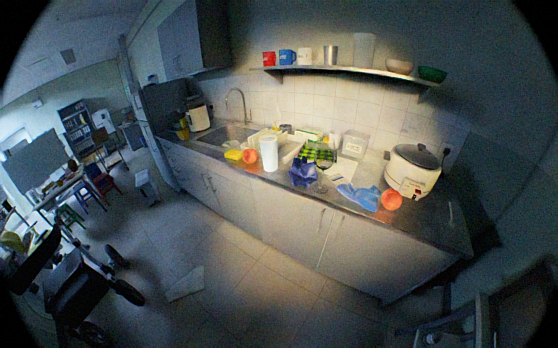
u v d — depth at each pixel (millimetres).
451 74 486
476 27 269
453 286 799
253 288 1140
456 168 695
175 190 2141
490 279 473
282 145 1025
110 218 1654
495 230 582
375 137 931
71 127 2309
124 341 623
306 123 1158
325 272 1055
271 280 1195
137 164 2908
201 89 1563
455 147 647
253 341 819
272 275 1230
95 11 714
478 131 520
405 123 775
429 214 532
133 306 876
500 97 356
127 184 2313
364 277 840
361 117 915
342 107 948
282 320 942
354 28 634
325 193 670
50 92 1528
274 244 1235
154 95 1361
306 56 727
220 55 1056
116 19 1166
